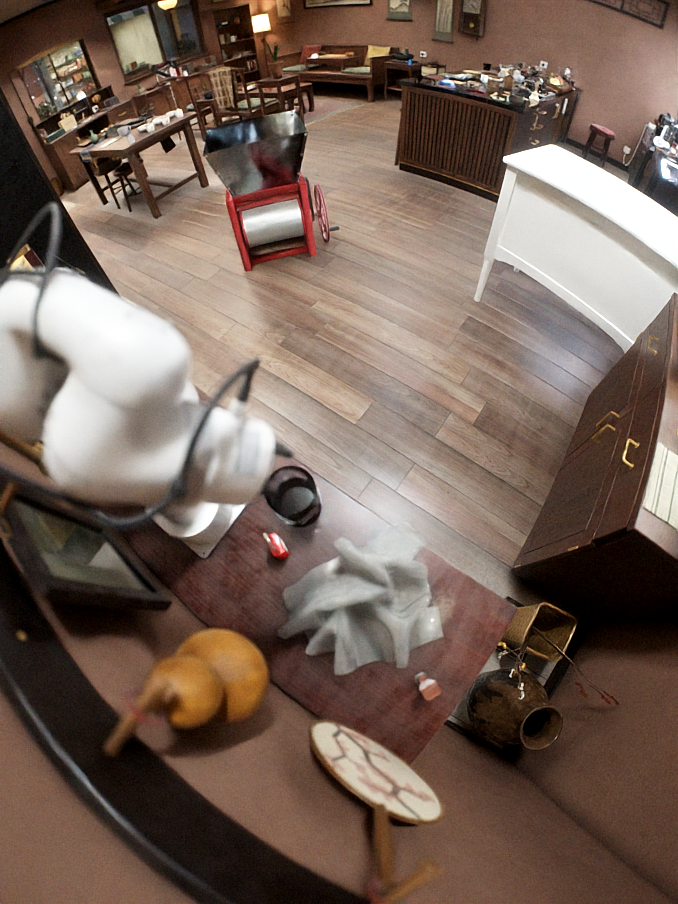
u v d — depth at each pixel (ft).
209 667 0.766
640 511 1.951
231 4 9.287
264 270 6.765
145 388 0.573
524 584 4.242
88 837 0.289
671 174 4.327
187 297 6.592
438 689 1.432
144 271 7.141
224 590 1.912
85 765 0.410
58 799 0.320
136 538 2.042
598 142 9.631
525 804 1.689
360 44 11.035
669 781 1.194
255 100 9.383
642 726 1.832
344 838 0.709
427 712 1.605
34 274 0.500
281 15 10.537
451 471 4.915
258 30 11.072
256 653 0.964
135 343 0.549
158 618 1.468
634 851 0.944
